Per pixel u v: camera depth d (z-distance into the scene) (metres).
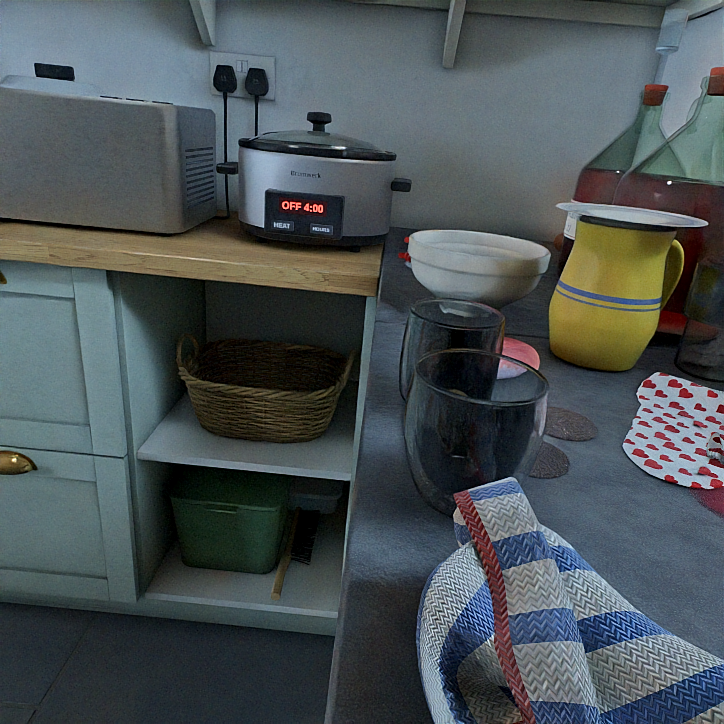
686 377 0.608
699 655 0.209
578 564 0.237
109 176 0.984
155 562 1.304
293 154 0.975
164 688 1.183
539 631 0.210
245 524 1.266
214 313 1.487
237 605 1.262
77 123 0.954
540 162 1.315
